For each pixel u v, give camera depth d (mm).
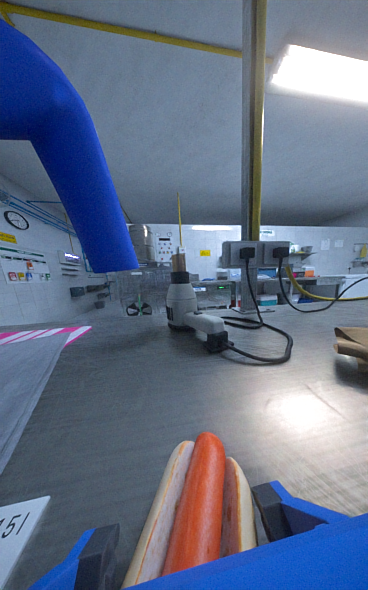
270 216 3268
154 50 825
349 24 764
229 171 1806
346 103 1080
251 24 339
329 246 2800
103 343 270
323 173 1911
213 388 151
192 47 809
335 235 2776
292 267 2366
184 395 144
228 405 131
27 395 151
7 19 700
